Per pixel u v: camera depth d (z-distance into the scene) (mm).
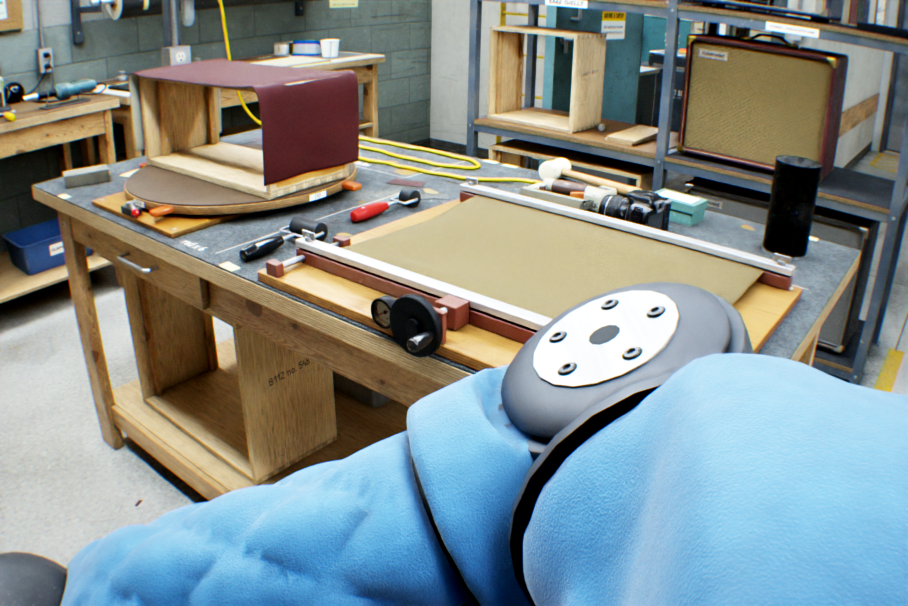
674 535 155
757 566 128
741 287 1263
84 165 3639
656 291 305
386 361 1257
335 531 283
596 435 234
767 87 2659
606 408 241
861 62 5531
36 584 308
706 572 133
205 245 1499
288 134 1600
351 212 1626
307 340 1380
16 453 2190
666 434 201
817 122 2584
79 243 1981
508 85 3531
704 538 142
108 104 3035
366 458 304
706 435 176
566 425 264
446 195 1835
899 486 142
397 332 1097
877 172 6131
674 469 178
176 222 1593
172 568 284
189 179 1786
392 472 292
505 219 1544
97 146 3732
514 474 270
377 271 1244
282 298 1295
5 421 2348
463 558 265
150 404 2200
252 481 1906
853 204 2518
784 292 1302
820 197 2593
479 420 281
